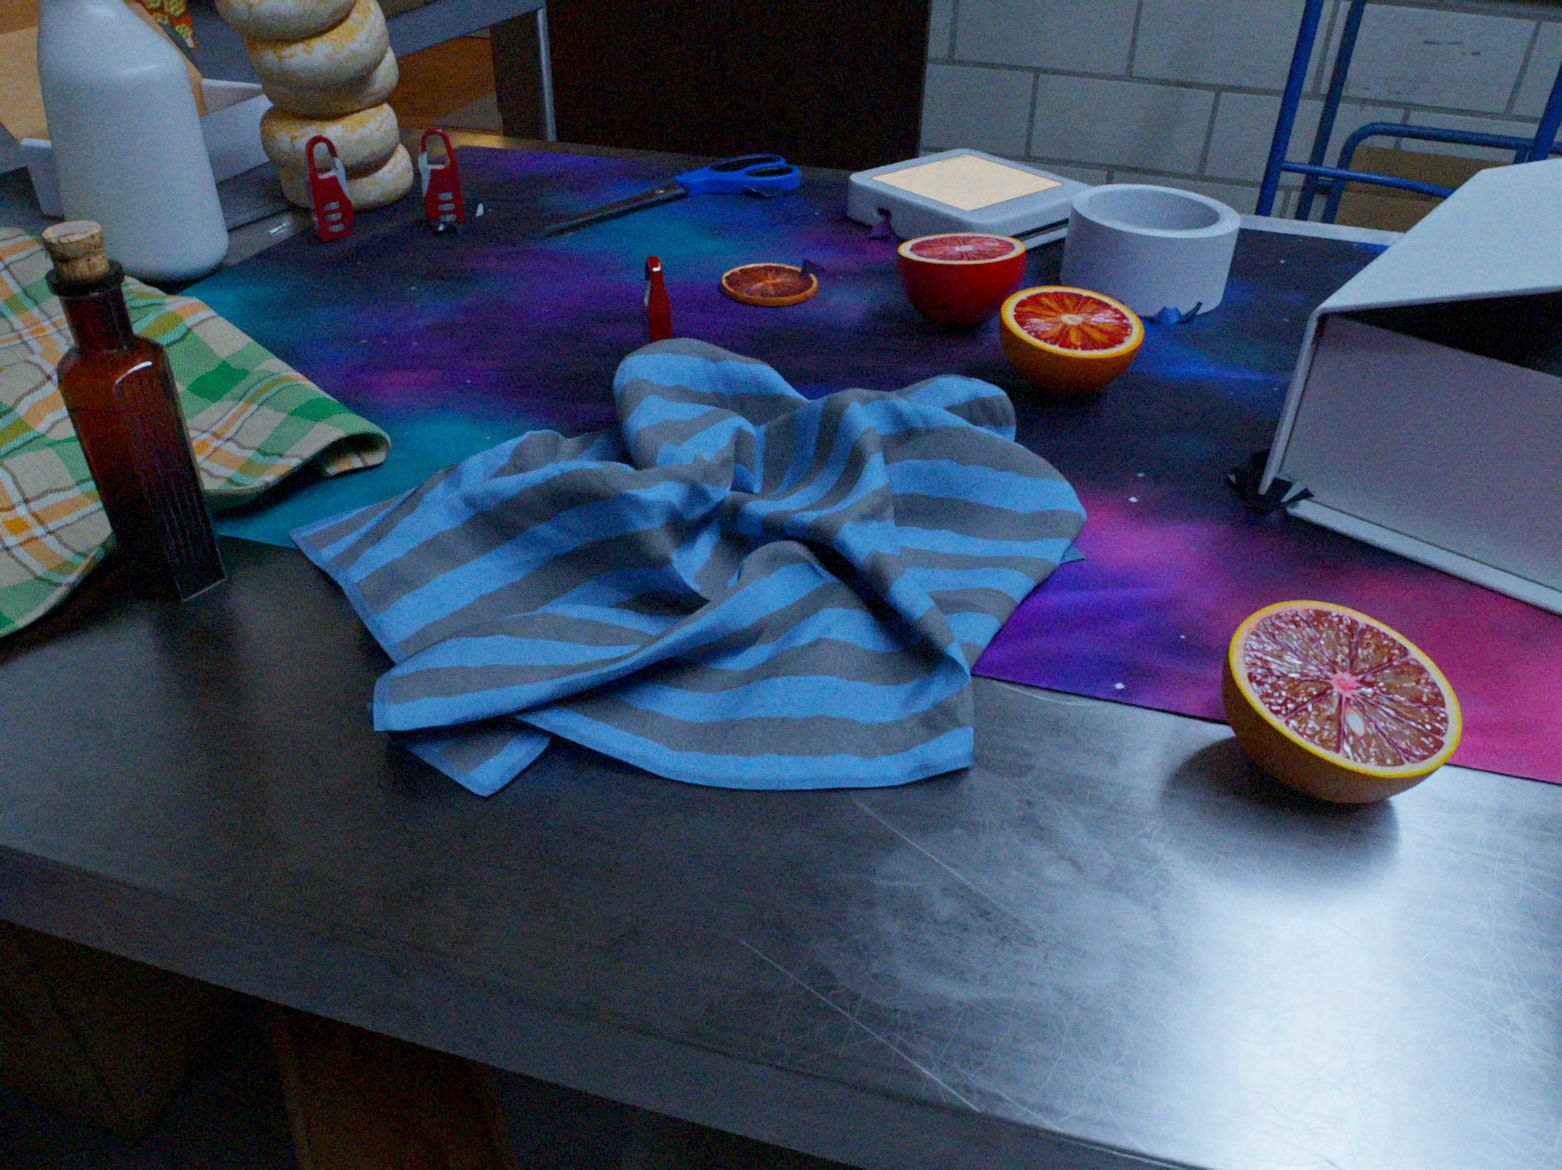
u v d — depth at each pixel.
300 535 0.481
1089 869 0.349
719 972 0.316
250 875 0.339
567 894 0.337
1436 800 0.374
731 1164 0.924
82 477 0.492
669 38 2.696
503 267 0.734
